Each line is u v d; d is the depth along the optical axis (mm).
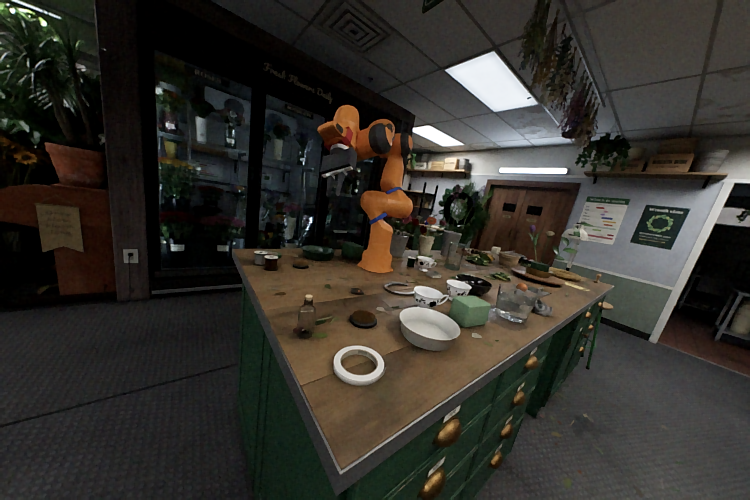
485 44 2046
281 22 2239
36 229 1725
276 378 679
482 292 1035
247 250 1121
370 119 2960
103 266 1934
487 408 700
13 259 2338
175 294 2229
